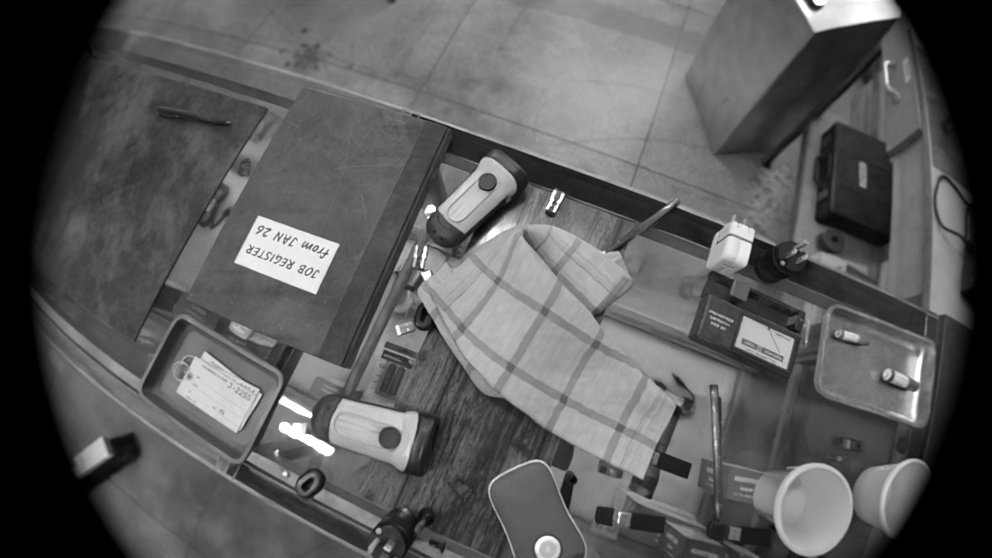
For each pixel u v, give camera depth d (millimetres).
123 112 537
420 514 385
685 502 834
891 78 815
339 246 452
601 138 1570
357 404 396
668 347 929
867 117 1469
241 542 1173
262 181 476
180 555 1152
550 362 412
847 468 521
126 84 553
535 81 1649
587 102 1618
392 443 375
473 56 1689
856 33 941
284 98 552
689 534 556
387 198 468
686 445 868
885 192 1077
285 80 558
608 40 1711
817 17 946
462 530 387
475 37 1720
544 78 1653
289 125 499
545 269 416
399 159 482
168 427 425
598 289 438
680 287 1400
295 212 464
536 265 414
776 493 348
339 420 387
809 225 1130
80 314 1387
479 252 461
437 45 1710
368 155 484
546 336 409
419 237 762
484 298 435
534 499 372
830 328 439
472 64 1677
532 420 416
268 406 404
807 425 647
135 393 435
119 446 1181
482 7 1772
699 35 1724
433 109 1615
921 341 417
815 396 656
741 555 518
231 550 1165
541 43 1707
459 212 447
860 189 1077
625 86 1640
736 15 1245
